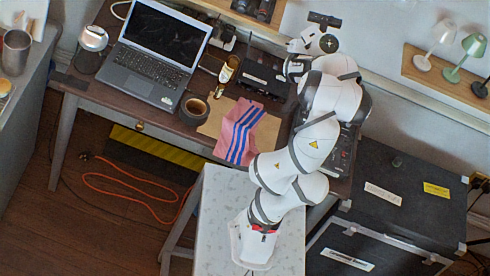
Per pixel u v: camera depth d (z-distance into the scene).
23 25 2.580
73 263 3.092
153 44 2.830
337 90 2.070
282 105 2.950
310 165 2.160
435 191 3.167
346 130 2.916
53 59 3.433
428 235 3.011
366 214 2.973
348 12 2.900
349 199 2.984
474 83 2.922
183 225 2.952
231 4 2.739
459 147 3.333
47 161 3.335
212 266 2.429
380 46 2.995
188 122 2.722
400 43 2.959
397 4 2.702
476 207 3.625
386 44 2.980
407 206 3.065
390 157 3.194
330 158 2.803
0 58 2.556
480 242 3.335
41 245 3.088
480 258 3.850
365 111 2.087
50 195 3.241
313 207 2.943
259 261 2.471
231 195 2.618
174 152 3.551
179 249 3.147
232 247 2.486
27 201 3.185
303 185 2.263
